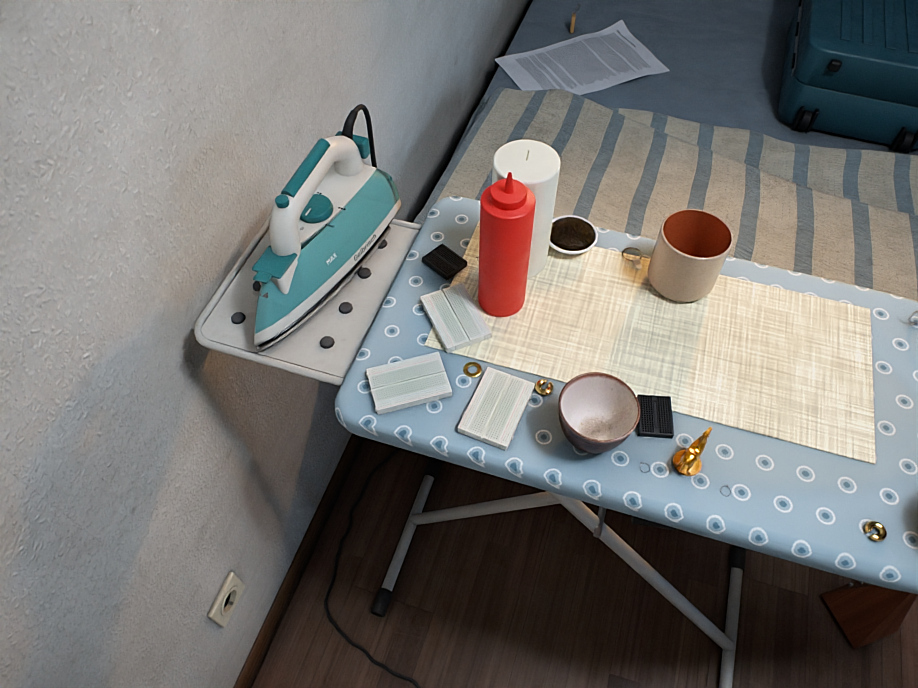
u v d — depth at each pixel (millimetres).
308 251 774
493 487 1599
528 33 1958
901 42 1515
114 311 716
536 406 712
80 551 759
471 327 760
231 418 1026
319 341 794
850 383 719
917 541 618
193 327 867
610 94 1769
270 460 1204
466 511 1369
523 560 1496
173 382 854
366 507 1576
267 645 1387
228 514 1097
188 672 1097
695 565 1481
